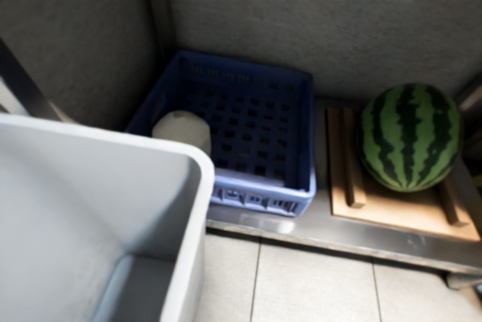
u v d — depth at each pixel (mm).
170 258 545
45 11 338
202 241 323
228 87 701
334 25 592
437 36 579
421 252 485
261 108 665
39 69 345
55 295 370
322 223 498
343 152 605
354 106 740
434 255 485
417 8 540
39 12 330
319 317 535
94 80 460
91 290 459
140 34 589
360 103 763
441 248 496
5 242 281
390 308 563
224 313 519
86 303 449
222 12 605
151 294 520
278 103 686
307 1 559
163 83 565
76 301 420
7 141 255
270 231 476
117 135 245
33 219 313
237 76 671
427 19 554
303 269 592
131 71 580
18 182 286
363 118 531
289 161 568
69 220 375
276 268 586
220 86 700
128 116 605
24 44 318
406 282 603
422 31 575
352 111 725
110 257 508
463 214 504
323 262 608
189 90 683
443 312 572
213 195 474
